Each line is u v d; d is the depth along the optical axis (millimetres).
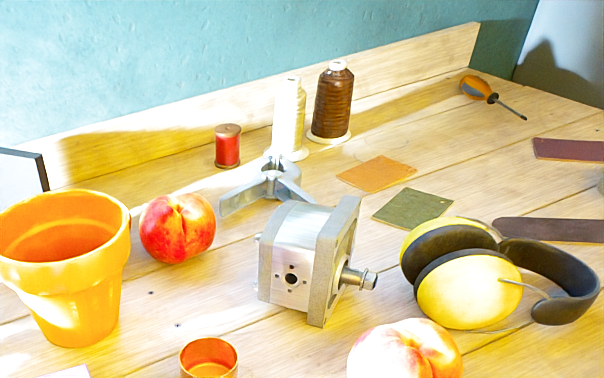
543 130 880
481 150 851
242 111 933
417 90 1033
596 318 579
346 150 888
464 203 752
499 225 704
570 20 1057
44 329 597
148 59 835
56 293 524
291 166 802
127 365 587
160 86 869
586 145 829
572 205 727
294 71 942
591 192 745
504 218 713
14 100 789
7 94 780
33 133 829
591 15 1024
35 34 749
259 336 601
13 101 789
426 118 946
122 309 653
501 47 1131
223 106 912
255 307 636
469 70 1080
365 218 746
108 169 892
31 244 610
